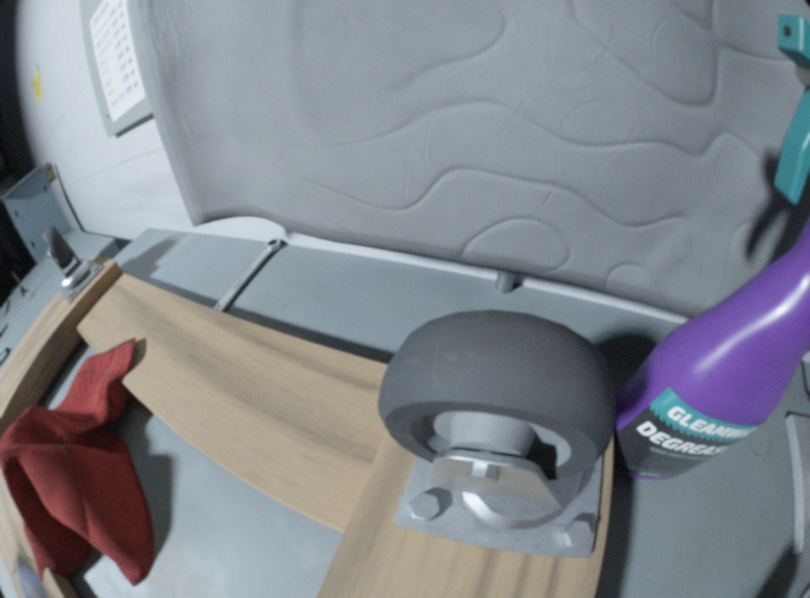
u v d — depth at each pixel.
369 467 0.159
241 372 0.207
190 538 0.137
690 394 0.094
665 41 0.066
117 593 0.080
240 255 0.369
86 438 0.145
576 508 0.110
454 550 0.108
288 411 0.186
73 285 0.274
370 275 0.323
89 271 0.294
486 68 0.120
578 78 0.103
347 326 0.275
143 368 0.208
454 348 0.069
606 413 0.060
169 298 0.273
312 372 0.207
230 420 0.179
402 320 0.277
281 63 0.136
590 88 0.104
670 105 0.088
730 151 0.087
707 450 0.101
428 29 0.113
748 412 0.074
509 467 0.071
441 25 0.110
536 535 0.104
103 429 0.178
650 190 0.127
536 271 0.200
